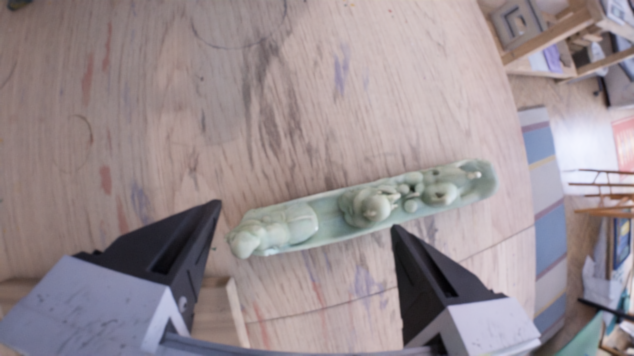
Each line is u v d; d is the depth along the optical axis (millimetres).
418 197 152
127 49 143
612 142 1507
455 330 64
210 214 101
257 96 157
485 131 184
